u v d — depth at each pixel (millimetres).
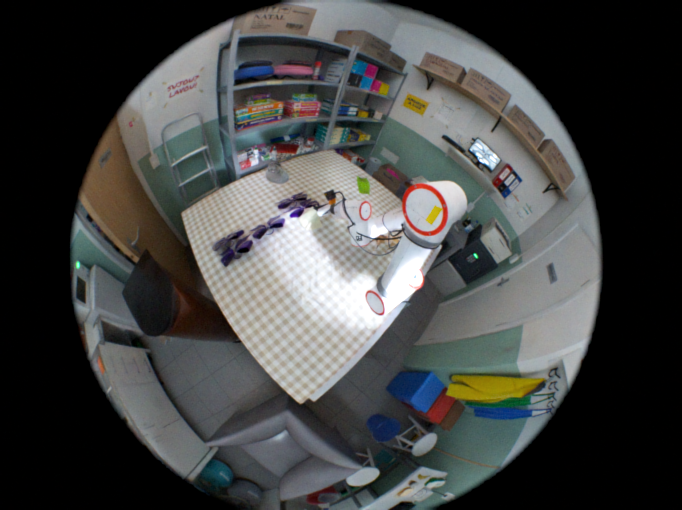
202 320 583
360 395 1255
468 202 1474
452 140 1076
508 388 337
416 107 1190
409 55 643
